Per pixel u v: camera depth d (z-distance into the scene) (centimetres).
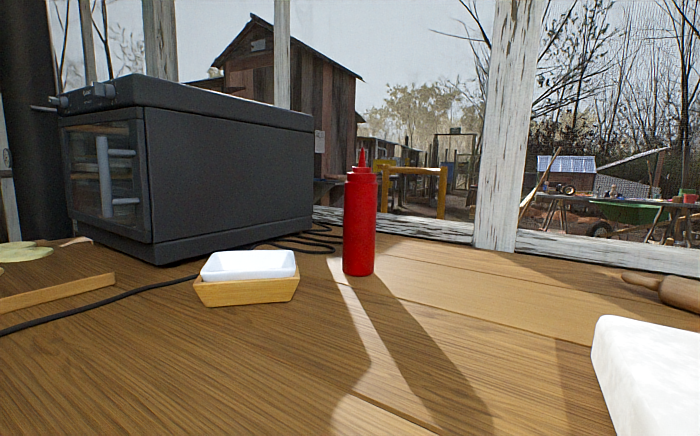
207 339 30.7
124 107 45.6
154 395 23.2
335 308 38.2
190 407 22.2
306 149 73.3
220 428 20.5
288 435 20.2
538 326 35.5
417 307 39.3
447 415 22.3
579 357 29.8
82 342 29.5
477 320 36.4
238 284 36.4
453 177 1380.1
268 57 260.7
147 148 44.4
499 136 67.2
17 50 104.7
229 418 21.4
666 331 24.6
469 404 23.4
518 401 23.8
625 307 41.4
